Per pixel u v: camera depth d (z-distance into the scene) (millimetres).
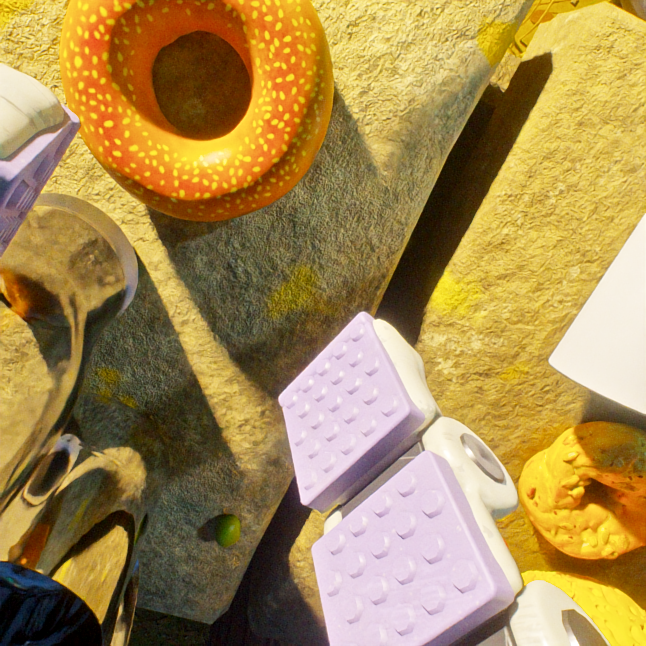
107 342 275
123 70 189
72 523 216
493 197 248
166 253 253
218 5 179
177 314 268
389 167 236
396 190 240
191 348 277
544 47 243
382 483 70
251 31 183
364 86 220
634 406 217
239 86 220
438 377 288
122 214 244
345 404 77
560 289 265
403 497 61
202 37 211
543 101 230
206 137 229
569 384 291
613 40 213
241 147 202
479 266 258
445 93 222
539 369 287
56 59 214
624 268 228
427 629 51
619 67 218
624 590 373
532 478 302
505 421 302
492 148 263
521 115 241
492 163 256
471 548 52
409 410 67
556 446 298
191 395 291
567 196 243
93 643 236
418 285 301
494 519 64
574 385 292
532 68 248
